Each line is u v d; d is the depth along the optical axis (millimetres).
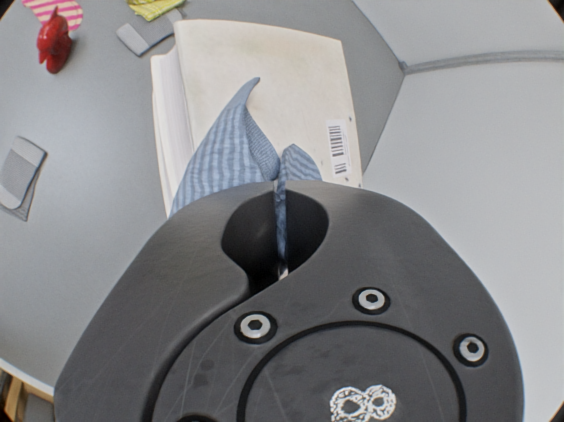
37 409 516
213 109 156
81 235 295
